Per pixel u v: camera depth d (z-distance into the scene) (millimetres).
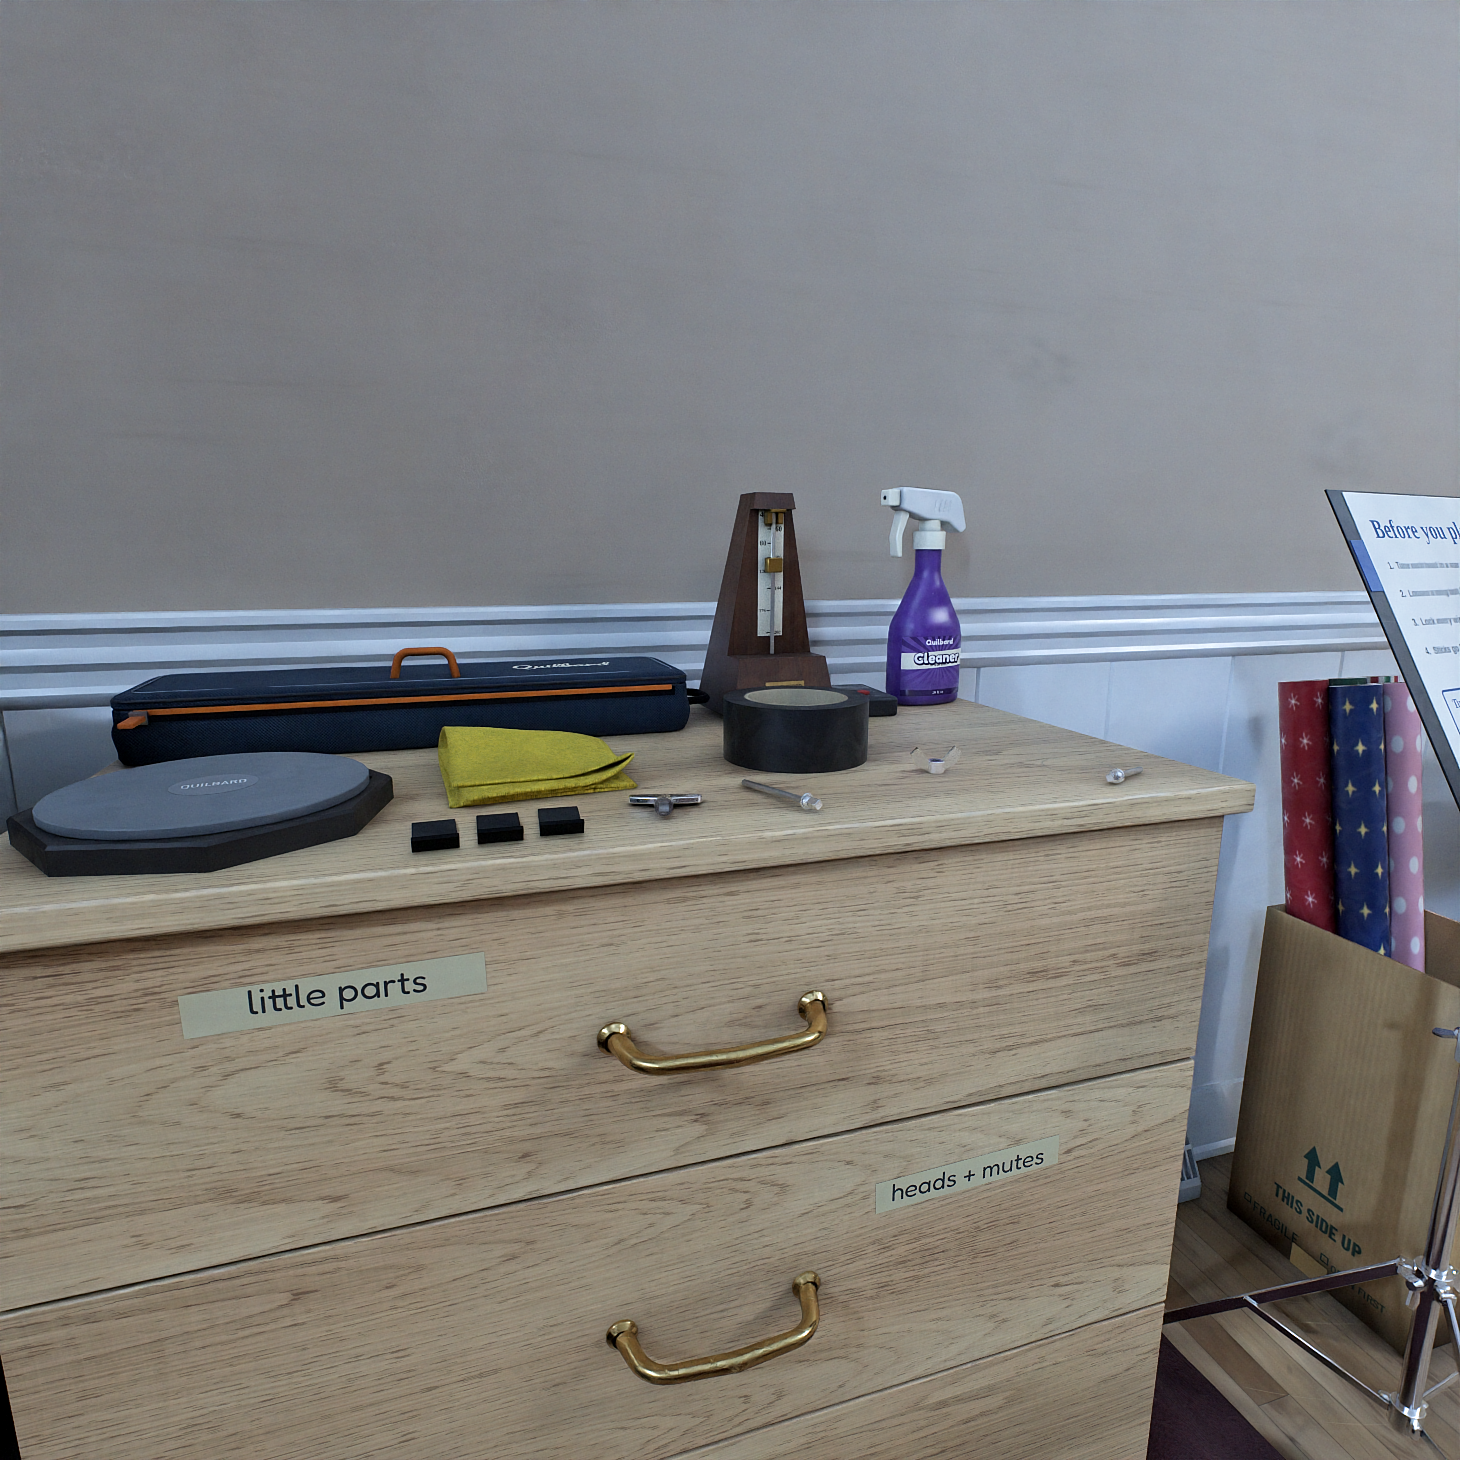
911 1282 628
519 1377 544
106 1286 458
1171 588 1162
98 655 785
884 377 985
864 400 983
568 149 844
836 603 987
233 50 751
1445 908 1441
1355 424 1202
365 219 805
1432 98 1136
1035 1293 668
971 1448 680
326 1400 508
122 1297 461
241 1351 487
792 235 924
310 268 799
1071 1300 682
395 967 471
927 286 979
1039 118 981
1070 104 989
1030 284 1016
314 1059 468
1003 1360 672
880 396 988
